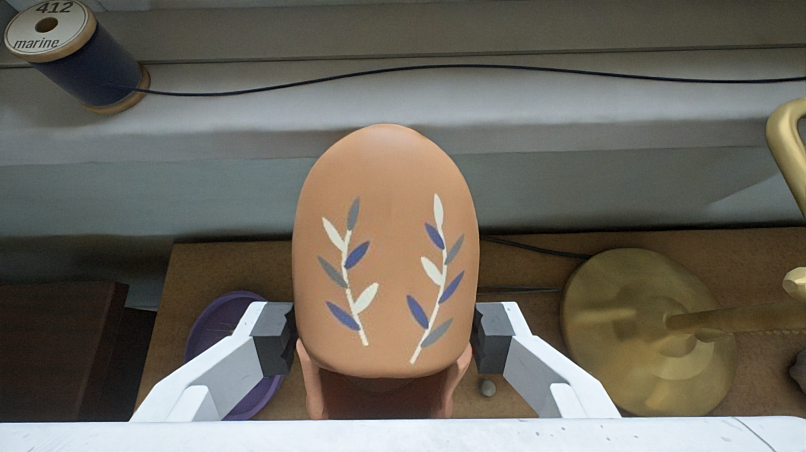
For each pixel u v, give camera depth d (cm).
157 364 35.6
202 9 17.8
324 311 9.0
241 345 9.4
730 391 34.2
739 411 33.5
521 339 9.8
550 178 29.5
